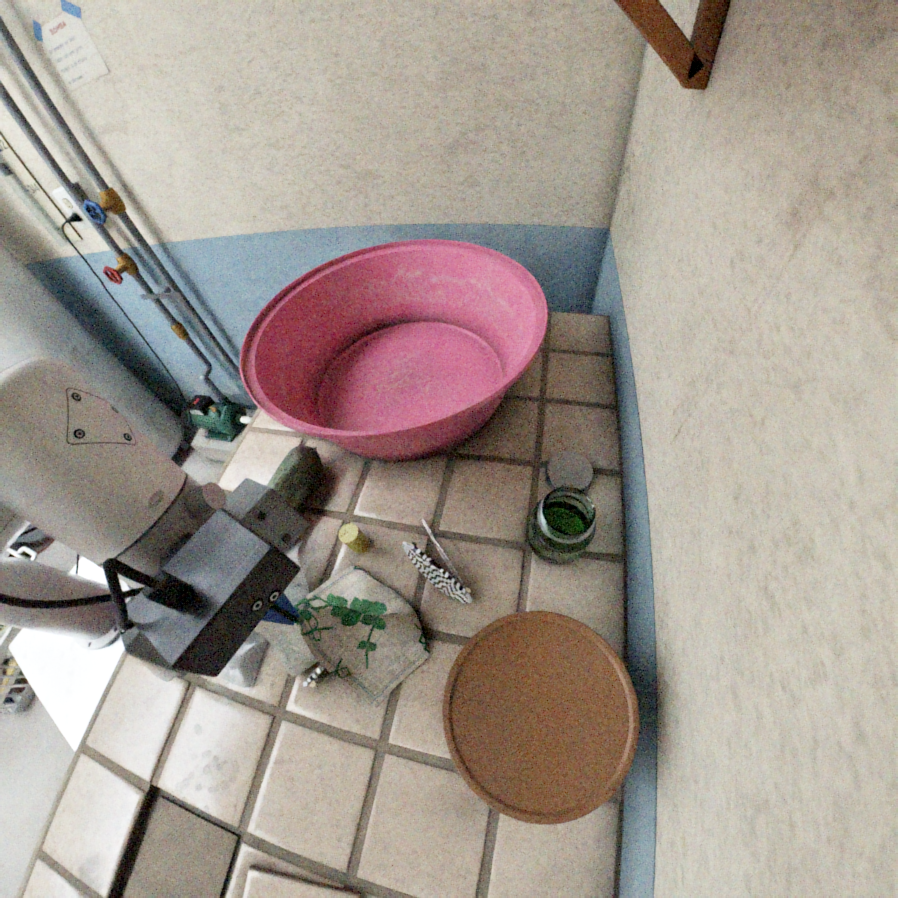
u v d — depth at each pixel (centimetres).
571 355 57.7
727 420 21.8
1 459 12.7
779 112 16.5
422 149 63.2
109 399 122.1
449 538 41.9
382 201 73.2
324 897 22.6
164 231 86.7
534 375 55.7
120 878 23.5
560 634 25.1
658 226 38.3
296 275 93.3
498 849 24.8
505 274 51.4
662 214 37.0
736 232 21.6
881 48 9.8
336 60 52.4
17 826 77.2
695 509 24.7
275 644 31.6
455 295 59.9
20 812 79.7
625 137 55.2
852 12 10.8
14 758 89.3
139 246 85.3
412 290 61.2
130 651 17.6
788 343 16.3
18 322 89.4
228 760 29.4
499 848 24.8
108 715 31.6
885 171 10.4
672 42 23.6
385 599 37.6
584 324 62.1
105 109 61.2
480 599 37.4
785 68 15.6
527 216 70.6
